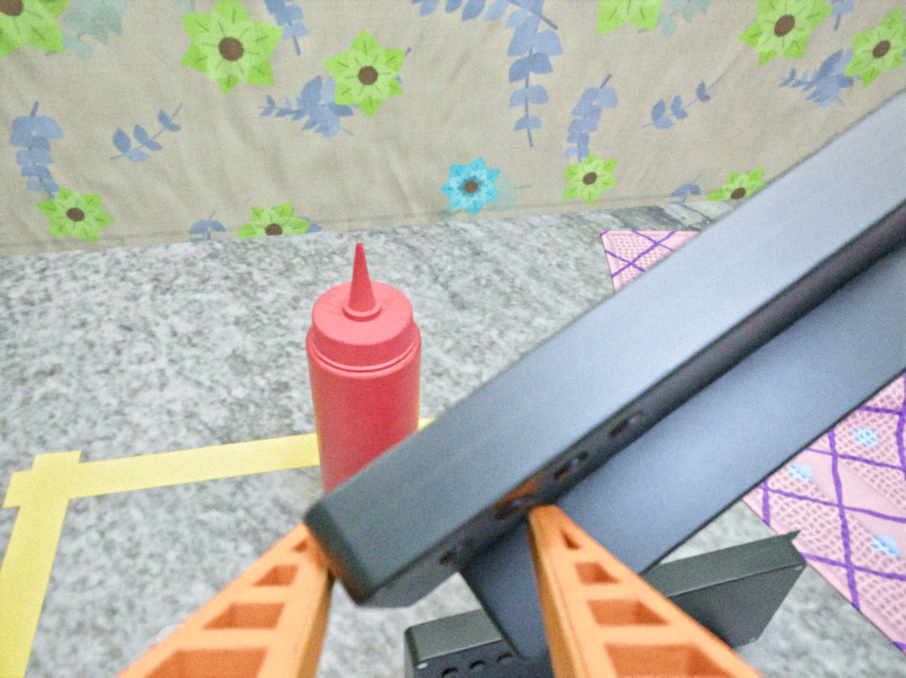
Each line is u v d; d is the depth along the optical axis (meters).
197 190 0.629
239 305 0.599
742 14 0.612
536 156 0.666
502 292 0.620
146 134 0.589
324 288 0.618
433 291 0.619
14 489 0.463
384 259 0.650
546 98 0.630
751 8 0.610
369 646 0.396
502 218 0.703
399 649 0.396
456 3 0.564
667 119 0.665
